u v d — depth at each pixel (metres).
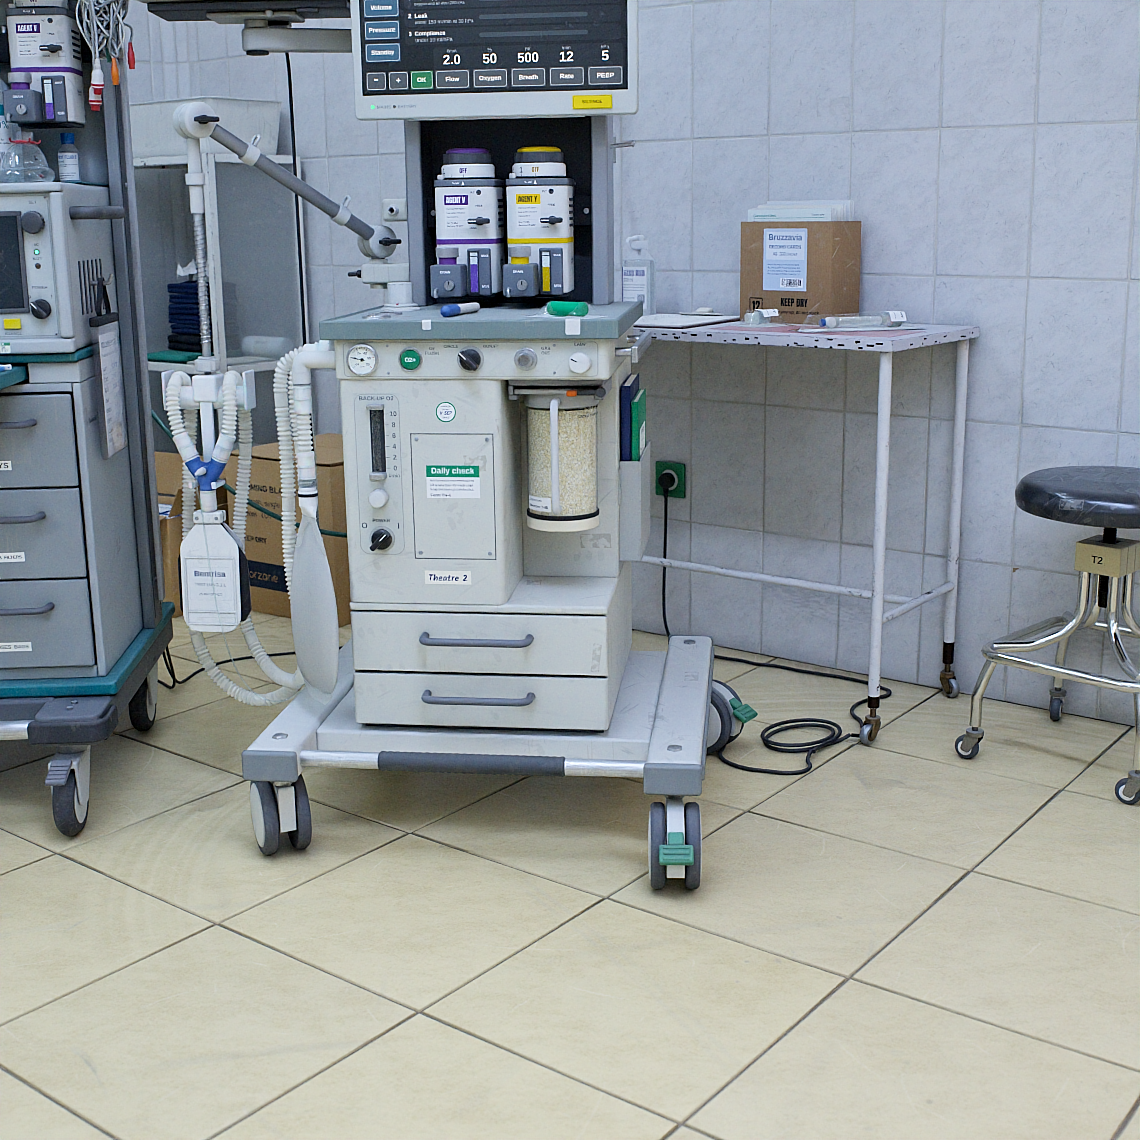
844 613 3.352
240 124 3.975
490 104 2.428
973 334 2.992
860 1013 1.927
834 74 3.112
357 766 2.333
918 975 2.021
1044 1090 1.746
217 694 3.264
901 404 3.166
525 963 2.071
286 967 2.065
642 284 3.385
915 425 3.156
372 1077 1.796
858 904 2.234
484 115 2.434
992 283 2.990
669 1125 1.693
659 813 2.258
